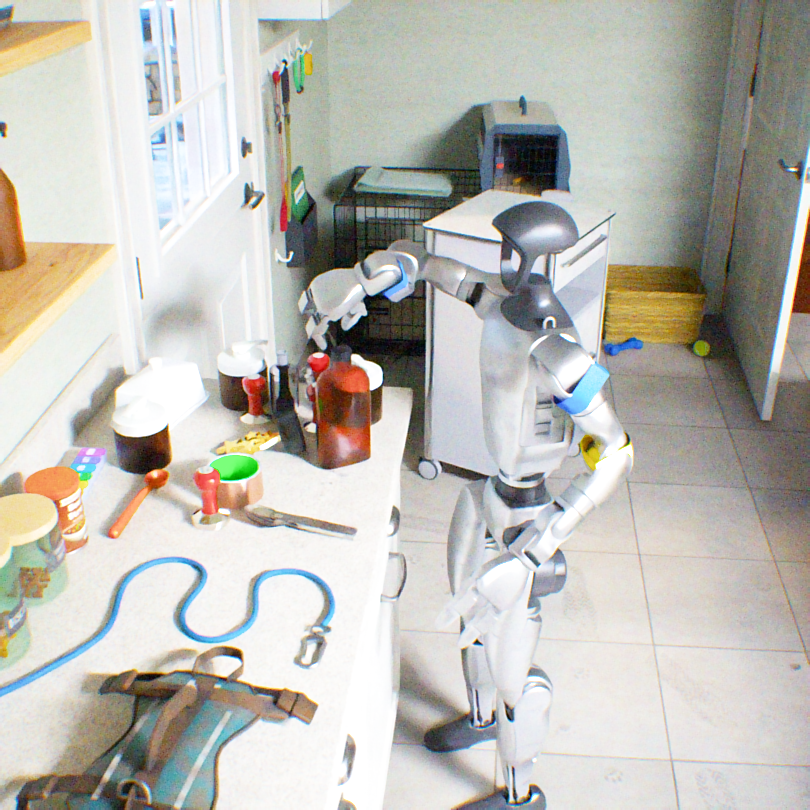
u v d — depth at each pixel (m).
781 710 2.440
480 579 1.686
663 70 4.158
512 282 1.726
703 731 2.384
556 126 3.757
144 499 1.648
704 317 4.596
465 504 2.043
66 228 1.774
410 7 4.142
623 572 2.938
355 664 1.312
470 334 3.052
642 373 4.087
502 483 1.895
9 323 1.111
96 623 1.376
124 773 1.075
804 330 4.479
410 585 2.887
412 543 3.065
